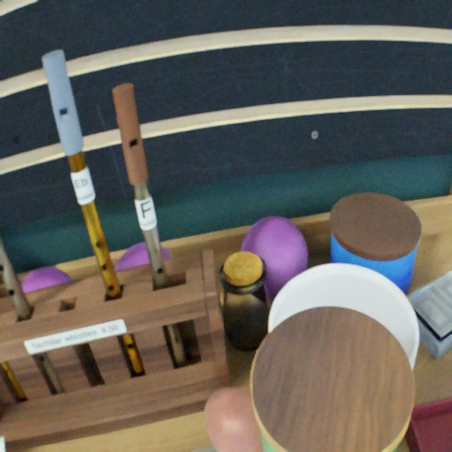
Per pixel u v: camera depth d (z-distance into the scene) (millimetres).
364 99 505
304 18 417
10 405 355
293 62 442
